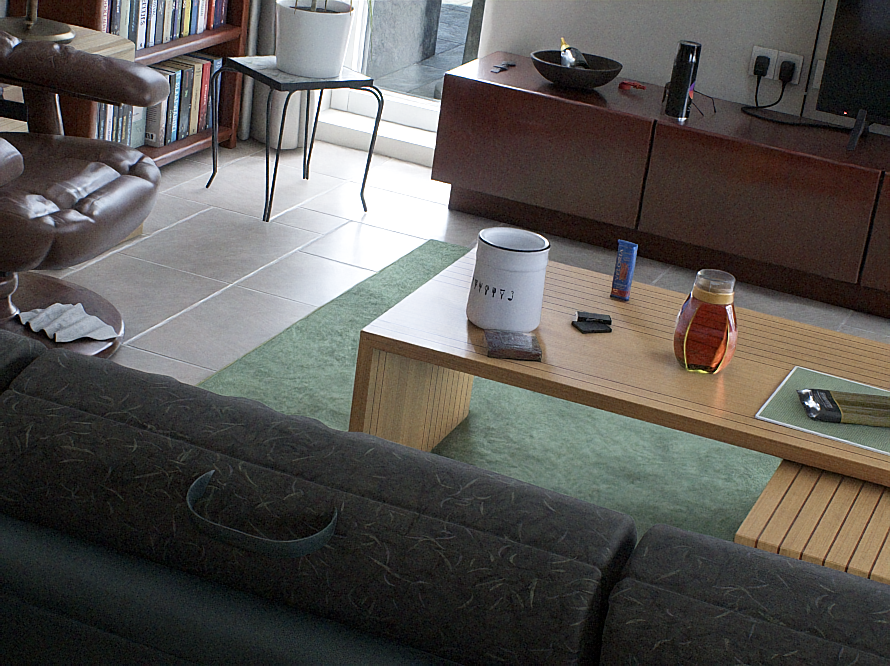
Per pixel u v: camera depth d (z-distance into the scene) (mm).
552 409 3979
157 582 1493
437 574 1437
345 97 5868
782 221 4814
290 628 1454
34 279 4206
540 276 3304
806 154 4743
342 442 1533
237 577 1525
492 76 5097
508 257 3264
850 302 4901
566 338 3342
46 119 4159
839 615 1377
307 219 5013
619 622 1389
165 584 1492
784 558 1447
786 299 4914
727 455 3881
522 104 4993
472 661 1465
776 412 3136
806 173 4754
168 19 5082
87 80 4047
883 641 1356
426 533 1445
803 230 4800
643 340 3384
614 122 4910
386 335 3239
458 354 3201
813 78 5125
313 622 1462
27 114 4161
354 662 1428
